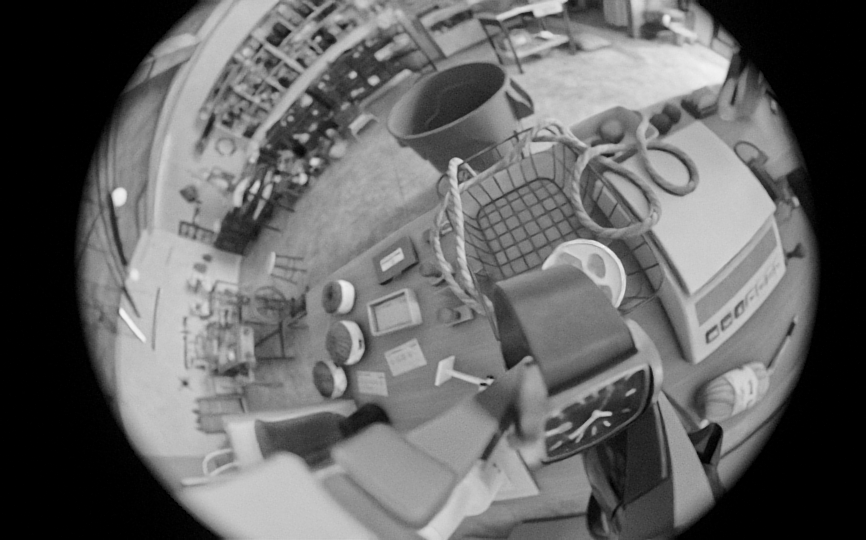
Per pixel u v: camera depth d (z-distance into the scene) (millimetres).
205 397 2372
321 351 526
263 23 972
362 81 2345
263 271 3338
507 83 634
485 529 717
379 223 1895
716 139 134
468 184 290
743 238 111
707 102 161
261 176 2565
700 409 122
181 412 1606
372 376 421
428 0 1514
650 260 208
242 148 2642
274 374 2375
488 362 324
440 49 2245
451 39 2047
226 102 1655
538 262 330
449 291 351
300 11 1048
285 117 2356
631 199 205
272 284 2923
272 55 1429
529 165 377
